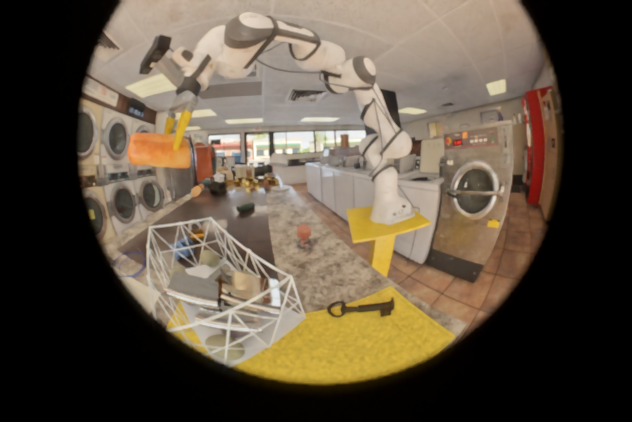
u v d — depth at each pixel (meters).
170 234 0.337
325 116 4.727
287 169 5.704
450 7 0.480
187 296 0.070
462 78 1.602
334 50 0.439
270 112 3.721
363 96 0.573
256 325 0.084
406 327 0.073
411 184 1.232
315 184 3.899
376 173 0.616
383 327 0.096
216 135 4.925
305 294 0.240
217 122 3.941
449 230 0.776
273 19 0.241
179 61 0.167
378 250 0.569
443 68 1.486
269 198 1.188
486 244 0.373
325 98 3.032
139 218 0.838
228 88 1.975
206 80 0.239
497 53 0.612
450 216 0.808
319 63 0.431
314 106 3.558
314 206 3.410
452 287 0.406
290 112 3.907
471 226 0.578
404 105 3.636
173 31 0.528
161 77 0.993
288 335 0.094
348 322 0.132
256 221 0.719
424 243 0.950
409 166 1.771
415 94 2.723
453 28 0.696
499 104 2.086
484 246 0.383
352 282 0.278
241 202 1.029
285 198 1.197
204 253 0.267
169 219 0.459
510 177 0.341
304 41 0.324
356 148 3.328
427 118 5.393
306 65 0.423
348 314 0.158
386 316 0.125
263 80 1.949
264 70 1.680
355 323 0.126
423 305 0.115
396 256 1.219
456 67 1.349
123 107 0.721
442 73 1.628
